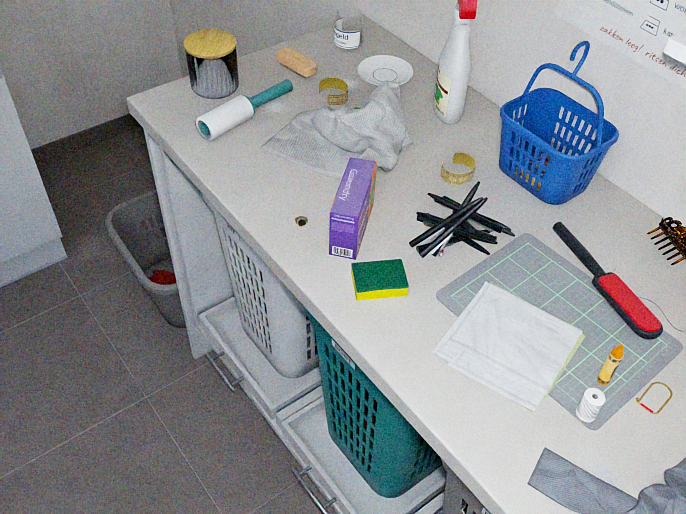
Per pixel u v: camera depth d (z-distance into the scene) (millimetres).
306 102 1415
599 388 974
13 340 2103
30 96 2472
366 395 1677
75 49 2468
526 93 1219
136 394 1991
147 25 2582
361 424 1451
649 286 1108
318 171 1269
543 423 938
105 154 2698
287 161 1289
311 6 1835
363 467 1592
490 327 1029
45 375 2024
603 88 1210
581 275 1115
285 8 1944
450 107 1347
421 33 1531
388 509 1596
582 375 987
